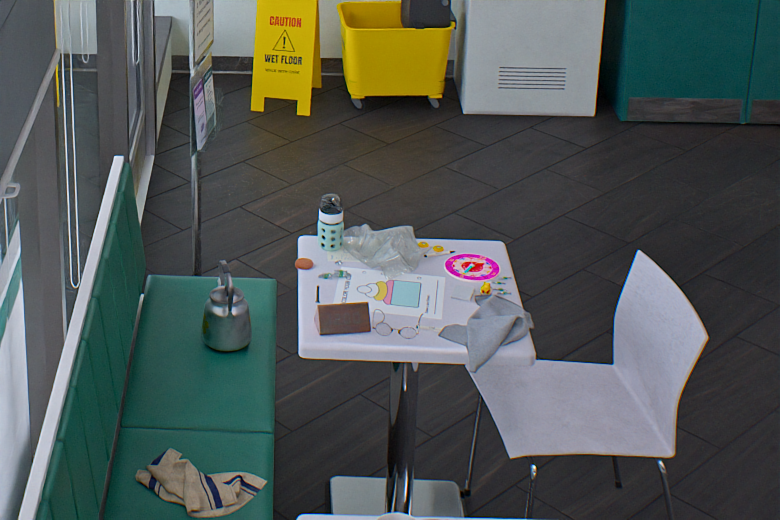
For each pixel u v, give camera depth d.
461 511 4.157
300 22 6.853
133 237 4.410
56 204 3.681
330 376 4.850
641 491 4.267
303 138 6.631
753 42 6.538
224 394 3.994
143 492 3.610
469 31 6.701
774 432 4.519
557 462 4.401
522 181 6.180
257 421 3.874
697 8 6.512
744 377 4.799
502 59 6.730
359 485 4.274
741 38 6.538
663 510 4.186
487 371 4.051
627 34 6.620
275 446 4.501
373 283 3.917
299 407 4.690
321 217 4.066
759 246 5.617
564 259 5.551
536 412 3.883
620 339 4.050
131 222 4.401
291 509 4.222
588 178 6.195
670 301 3.839
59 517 3.075
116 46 5.196
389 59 6.781
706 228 5.760
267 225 5.854
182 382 4.056
